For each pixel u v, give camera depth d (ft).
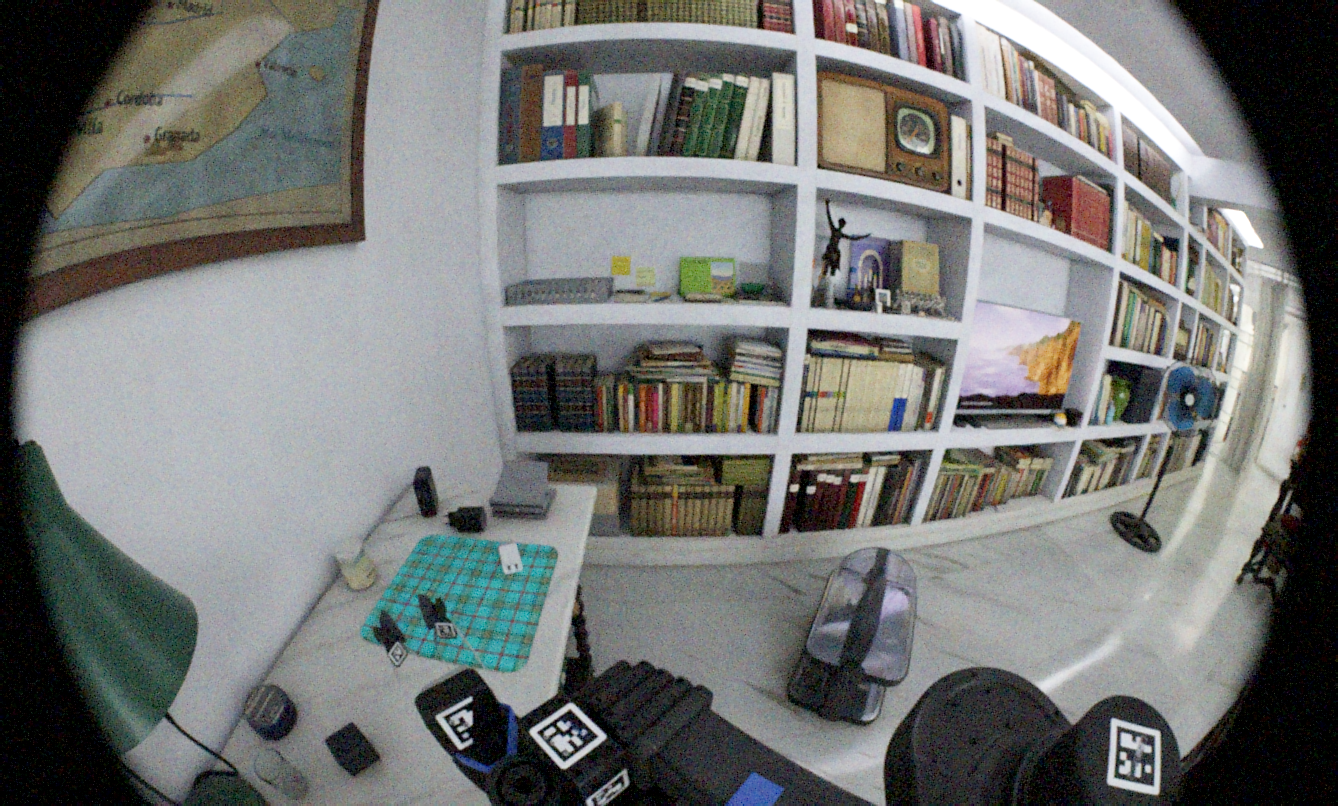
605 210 4.959
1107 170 3.437
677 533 5.569
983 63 3.179
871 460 5.274
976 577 4.876
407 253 2.735
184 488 0.937
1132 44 1.568
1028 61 3.055
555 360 5.669
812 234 4.108
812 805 0.452
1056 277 5.126
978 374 5.042
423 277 3.020
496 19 3.127
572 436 4.930
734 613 4.800
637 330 5.537
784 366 4.711
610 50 3.586
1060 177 3.992
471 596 1.901
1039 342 4.849
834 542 5.606
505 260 4.386
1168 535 4.335
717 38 3.315
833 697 3.178
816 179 3.888
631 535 5.616
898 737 0.586
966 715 0.550
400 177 2.461
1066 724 0.411
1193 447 5.548
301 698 1.113
